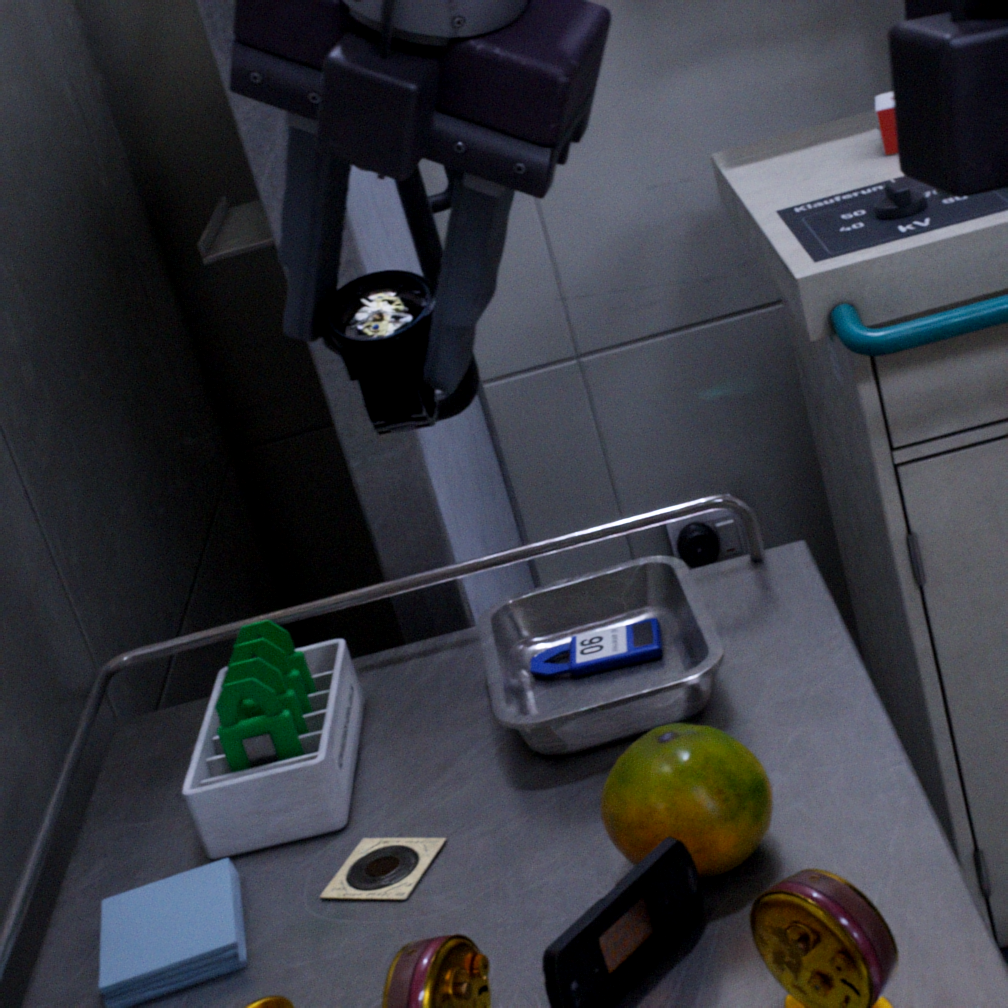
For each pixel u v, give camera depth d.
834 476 1.981
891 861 0.862
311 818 1.016
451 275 0.652
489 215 0.631
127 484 1.688
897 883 0.846
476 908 0.917
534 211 2.105
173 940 0.933
